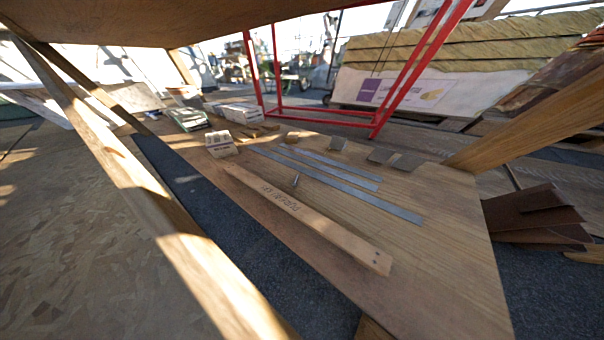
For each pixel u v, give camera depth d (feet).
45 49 2.077
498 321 0.515
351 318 0.922
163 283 1.078
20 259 1.242
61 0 0.887
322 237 0.782
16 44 1.585
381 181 1.143
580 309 0.931
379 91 3.668
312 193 1.054
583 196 1.660
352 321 0.911
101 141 0.711
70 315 0.948
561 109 0.764
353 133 3.344
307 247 0.741
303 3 1.029
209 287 0.383
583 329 0.862
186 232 0.509
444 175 1.185
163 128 2.315
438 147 2.699
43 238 1.396
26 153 2.907
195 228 0.611
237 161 1.441
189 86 2.971
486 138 1.093
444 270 0.645
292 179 1.190
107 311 0.959
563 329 0.863
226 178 1.222
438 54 2.725
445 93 2.979
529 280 1.059
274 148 1.641
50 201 1.798
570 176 1.947
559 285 1.032
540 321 0.892
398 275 0.633
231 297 0.377
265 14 1.221
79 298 1.018
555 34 1.986
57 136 3.651
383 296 0.577
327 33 8.931
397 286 0.602
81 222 1.535
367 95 3.904
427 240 0.755
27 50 1.506
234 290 0.411
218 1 0.960
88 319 0.930
